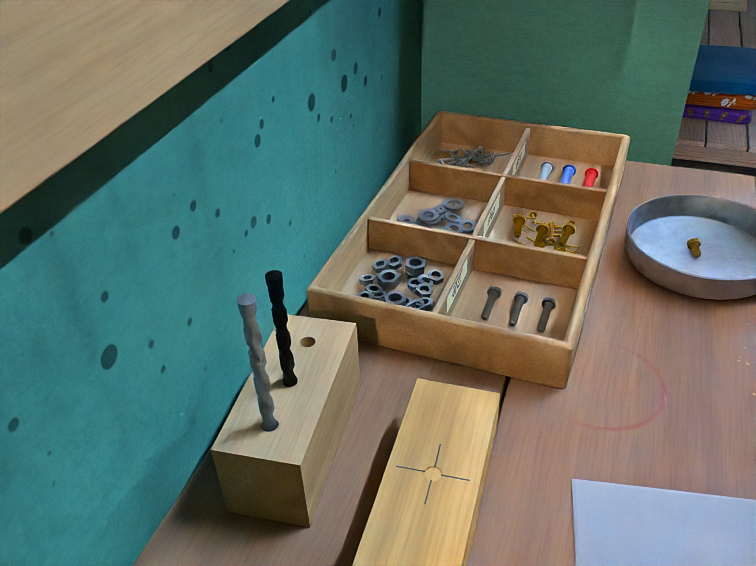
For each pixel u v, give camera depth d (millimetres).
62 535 306
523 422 414
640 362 447
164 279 343
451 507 337
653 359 449
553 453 396
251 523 369
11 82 220
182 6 293
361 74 538
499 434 408
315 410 362
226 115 369
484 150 652
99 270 298
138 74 274
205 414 405
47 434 286
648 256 490
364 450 402
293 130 446
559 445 400
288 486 349
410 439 369
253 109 394
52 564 304
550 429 409
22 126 227
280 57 413
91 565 330
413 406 386
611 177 556
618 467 387
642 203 541
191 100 338
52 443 290
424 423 377
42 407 281
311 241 504
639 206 538
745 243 531
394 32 591
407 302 484
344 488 383
